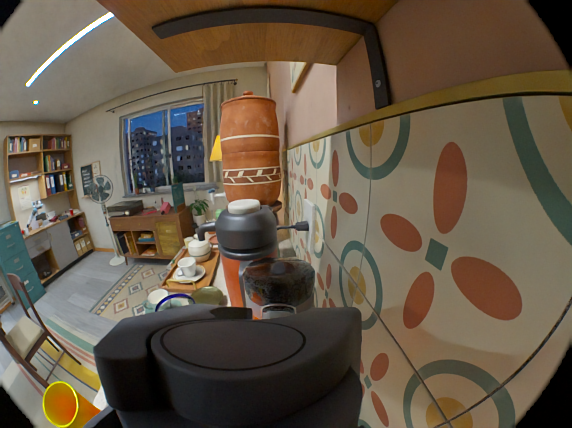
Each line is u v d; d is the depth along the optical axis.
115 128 1.865
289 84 0.607
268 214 0.335
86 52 0.616
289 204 0.798
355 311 0.060
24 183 0.933
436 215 0.092
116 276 1.714
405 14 0.068
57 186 1.598
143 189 2.128
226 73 1.863
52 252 1.290
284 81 0.711
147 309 0.355
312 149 0.384
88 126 1.769
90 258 2.012
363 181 0.192
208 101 1.873
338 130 0.239
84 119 1.720
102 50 0.722
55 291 1.048
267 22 0.120
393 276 0.138
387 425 0.072
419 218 0.109
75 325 0.791
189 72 1.727
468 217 0.066
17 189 0.795
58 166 1.544
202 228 0.345
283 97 0.787
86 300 1.157
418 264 0.108
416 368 0.080
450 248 0.079
